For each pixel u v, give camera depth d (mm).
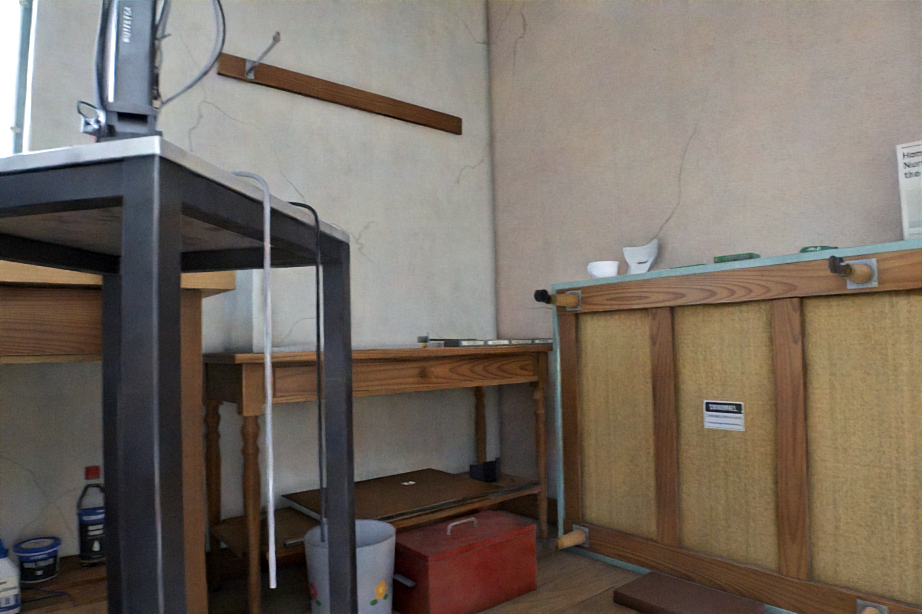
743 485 1507
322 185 2026
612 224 2046
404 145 2257
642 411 1754
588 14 2132
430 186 2326
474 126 2494
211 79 1799
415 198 2276
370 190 2149
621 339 1817
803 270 1378
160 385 463
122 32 736
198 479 1126
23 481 1434
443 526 1647
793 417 1394
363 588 1295
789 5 1570
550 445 2258
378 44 2205
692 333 1630
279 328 1900
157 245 466
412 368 1733
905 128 1357
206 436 1672
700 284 1588
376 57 2196
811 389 1381
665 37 1881
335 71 2082
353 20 2140
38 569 1220
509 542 1582
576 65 2177
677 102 1849
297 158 1972
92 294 1034
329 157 2049
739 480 1516
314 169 2010
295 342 1933
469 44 2504
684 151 1830
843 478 1319
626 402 1799
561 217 2230
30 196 490
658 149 1903
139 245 467
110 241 837
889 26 1378
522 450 2376
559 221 2238
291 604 1571
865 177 1429
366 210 2133
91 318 1031
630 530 1777
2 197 496
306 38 2015
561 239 2229
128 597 454
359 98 2115
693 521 1615
